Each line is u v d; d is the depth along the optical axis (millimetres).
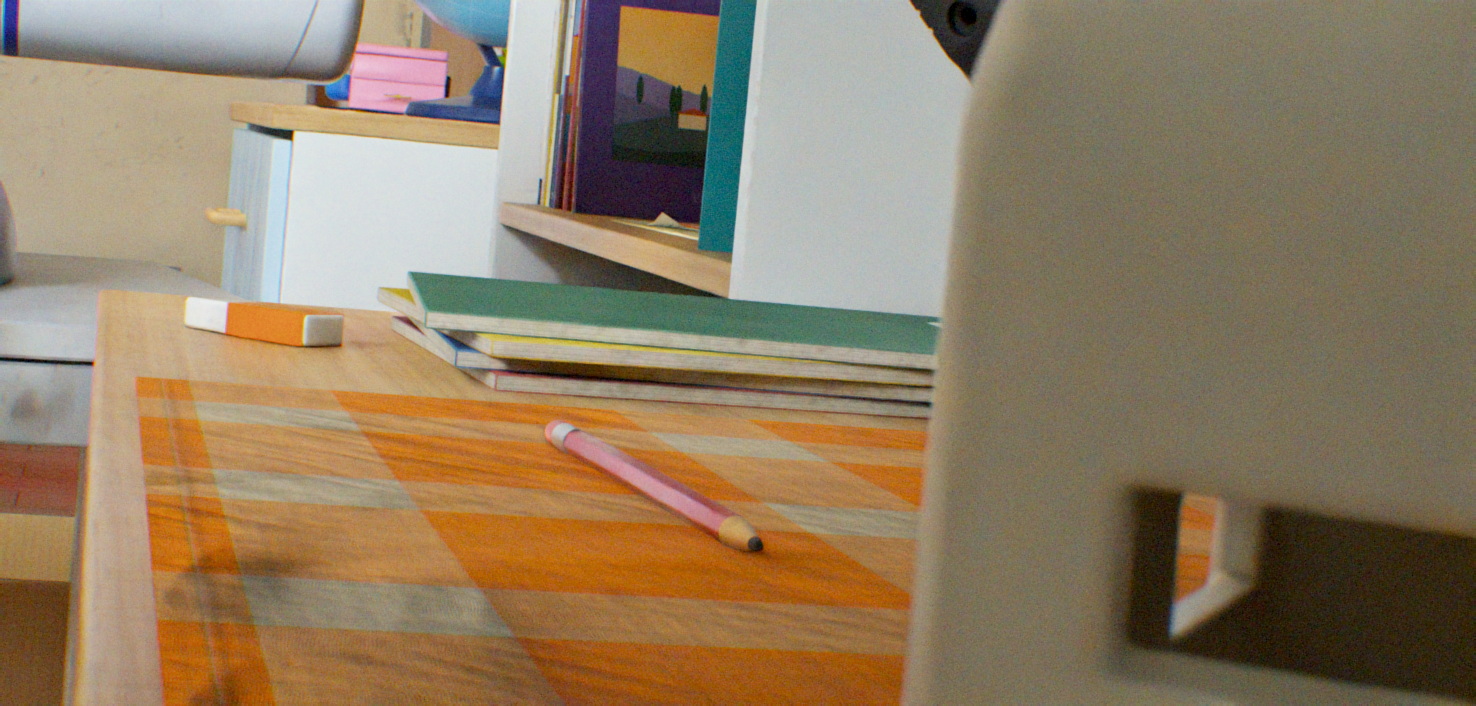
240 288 2574
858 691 397
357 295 2261
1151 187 104
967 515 108
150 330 909
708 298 1029
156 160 8352
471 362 818
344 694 361
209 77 8366
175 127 8356
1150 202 104
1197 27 106
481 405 758
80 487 1552
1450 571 165
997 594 108
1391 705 103
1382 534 167
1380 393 100
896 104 1218
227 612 411
